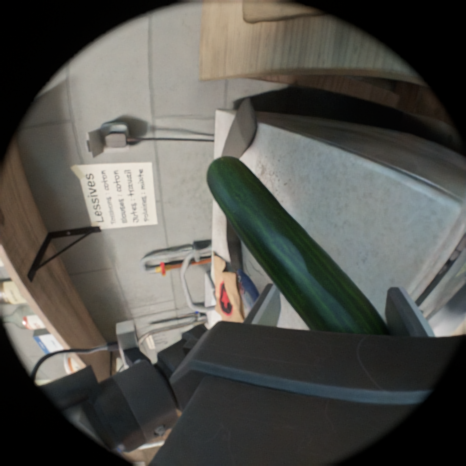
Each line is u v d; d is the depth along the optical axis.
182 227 0.771
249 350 0.070
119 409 0.187
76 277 0.729
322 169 0.226
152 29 0.419
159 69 0.480
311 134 0.267
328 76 0.562
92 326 0.845
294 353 0.066
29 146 0.459
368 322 0.106
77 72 0.414
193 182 0.688
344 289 0.113
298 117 0.523
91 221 0.638
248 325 0.083
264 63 0.238
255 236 0.130
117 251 0.732
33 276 0.480
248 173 0.147
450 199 0.121
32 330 0.784
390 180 0.158
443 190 0.133
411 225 0.148
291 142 0.267
